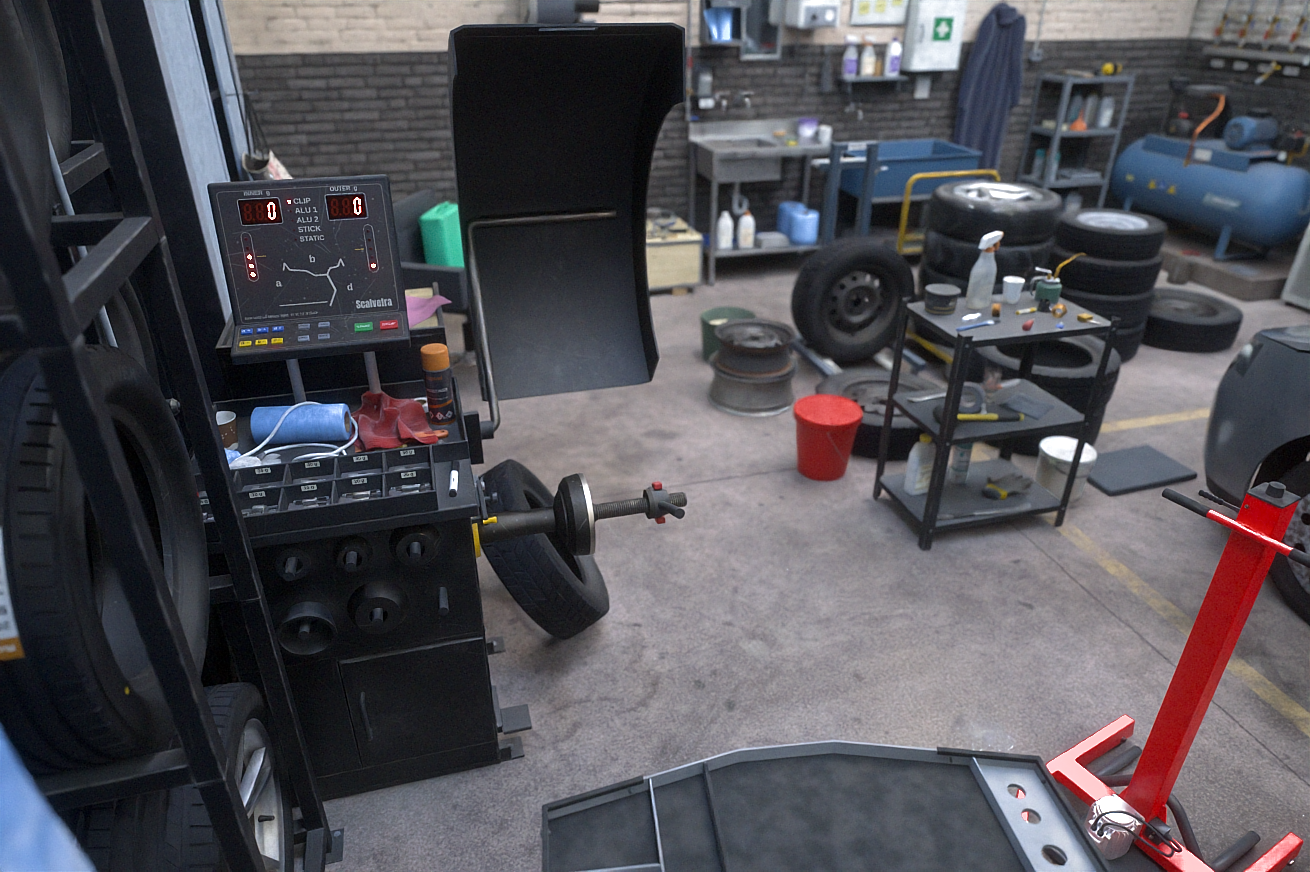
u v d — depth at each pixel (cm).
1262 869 190.4
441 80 517.9
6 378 112.6
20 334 92.0
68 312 94.3
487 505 242.5
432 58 511.1
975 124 618.9
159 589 111.2
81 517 107.9
